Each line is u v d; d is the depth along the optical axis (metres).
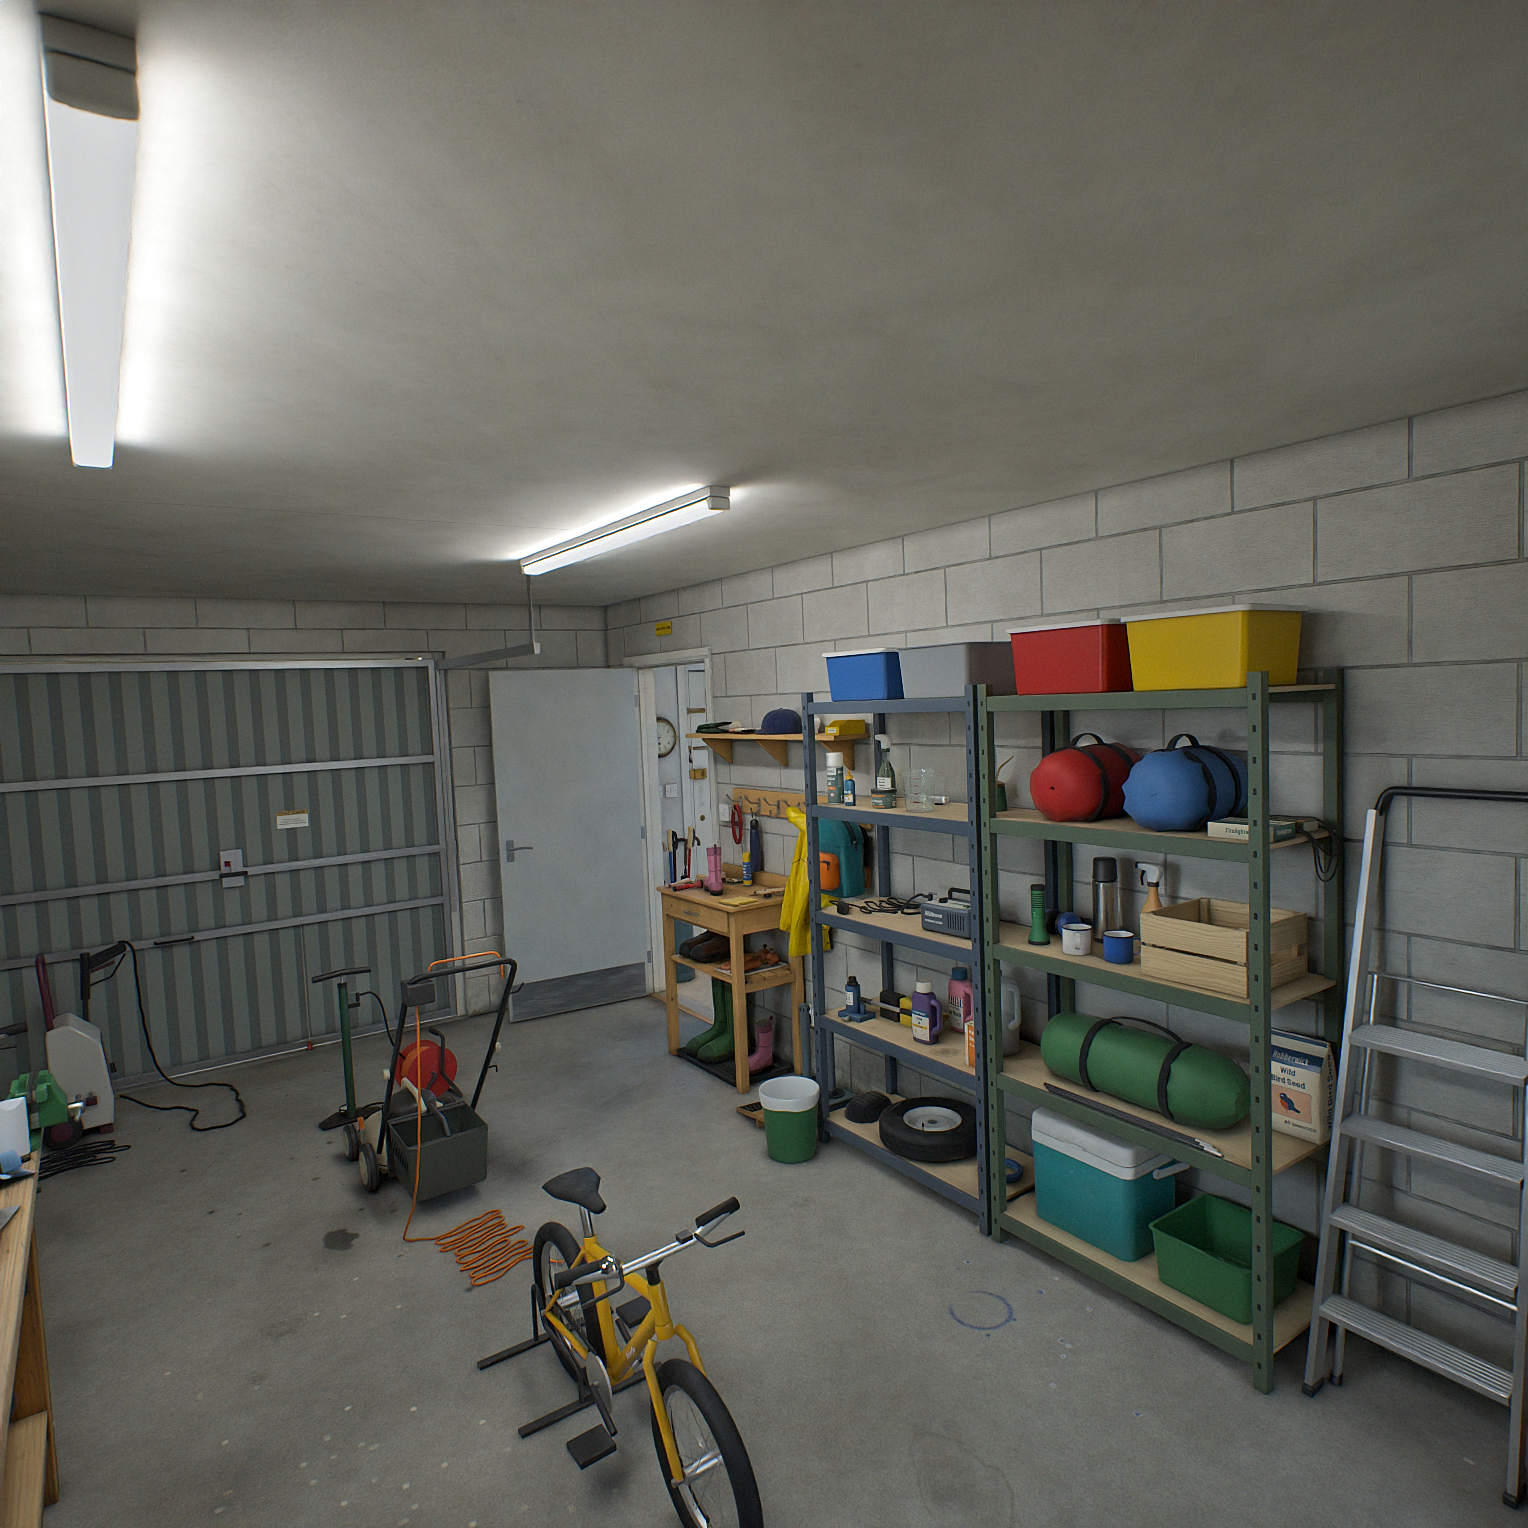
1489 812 2.293
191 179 1.106
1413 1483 2.148
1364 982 2.462
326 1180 3.762
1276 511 2.649
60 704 4.621
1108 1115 2.772
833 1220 3.323
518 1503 2.196
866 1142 3.677
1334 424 2.405
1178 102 1.038
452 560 3.986
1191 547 2.858
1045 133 1.086
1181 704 2.486
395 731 5.493
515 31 0.887
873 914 3.741
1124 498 3.028
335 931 5.346
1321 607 2.570
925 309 1.572
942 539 3.677
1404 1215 2.510
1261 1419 2.352
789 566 4.480
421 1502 2.210
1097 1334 2.684
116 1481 2.309
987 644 3.201
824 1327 2.763
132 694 4.783
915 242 1.336
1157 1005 3.061
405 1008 3.145
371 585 4.653
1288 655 2.523
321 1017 5.319
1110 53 0.953
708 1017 5.505
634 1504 2.180
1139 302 1.581
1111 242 1.361
